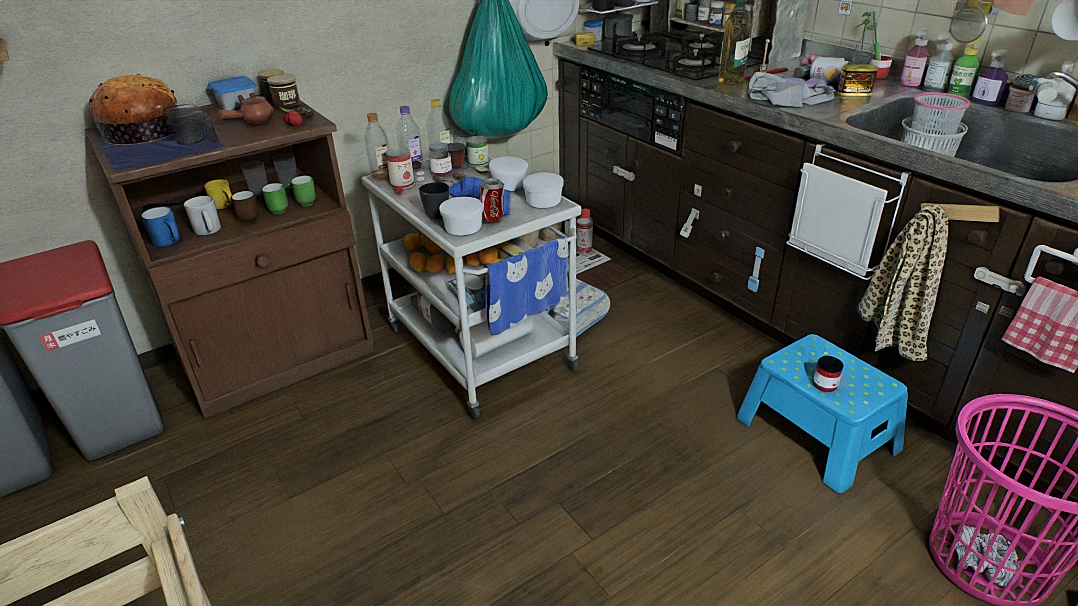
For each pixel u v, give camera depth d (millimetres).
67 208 2120
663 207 2671
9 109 1933
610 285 2828
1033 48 1994
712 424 2150
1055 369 1692
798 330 2321
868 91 2158
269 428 2196
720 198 2405
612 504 1903
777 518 1848
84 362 1949
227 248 1999
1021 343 1676
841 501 1888
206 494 1978
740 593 1669
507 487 1965
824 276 2160
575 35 2807
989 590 1656
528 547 1796
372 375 2400
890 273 1895
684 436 2110
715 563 1740
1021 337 1670
